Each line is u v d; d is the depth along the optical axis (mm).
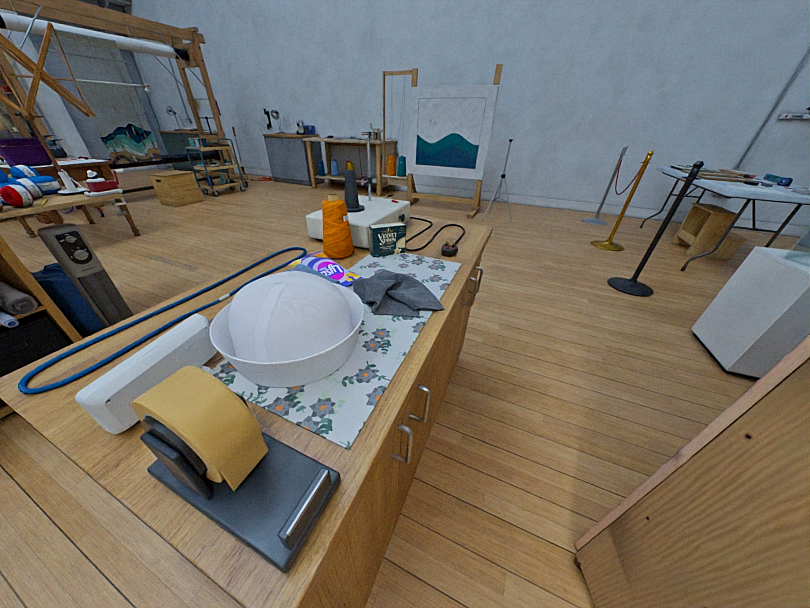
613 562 668
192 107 5033
